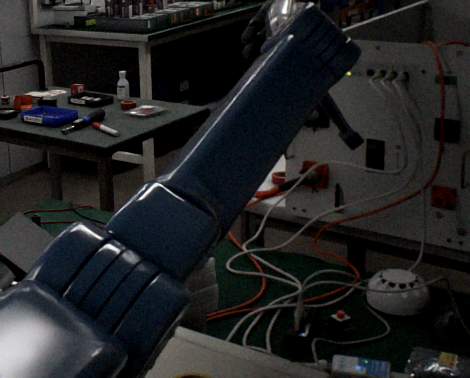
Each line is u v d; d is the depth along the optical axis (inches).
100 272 23.55
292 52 33.28
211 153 29.42
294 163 67.21
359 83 61.99
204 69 227.49
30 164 179.46
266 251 61.91
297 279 57.76
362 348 48.48
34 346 18.87
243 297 55.80
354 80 62.21
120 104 104.38
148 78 157.78
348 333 50.25
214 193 28.68
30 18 172.72
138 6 160.87
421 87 58.86
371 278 54.02
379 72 60.38
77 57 187.12
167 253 26.06
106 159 89.85
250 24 45.72
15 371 17.71
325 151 65.10
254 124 30.80
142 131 93.14
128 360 21.62
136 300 23.15
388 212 62.56
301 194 67.37
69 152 93.34
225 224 28.33
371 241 67.51
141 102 106.40
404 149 56.05
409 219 61.54
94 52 191.40
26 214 73.90
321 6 215.86
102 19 161.04
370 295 53.13
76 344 19.74
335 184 65.10
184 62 219.72
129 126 95.58
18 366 17.91
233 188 29.10
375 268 123.75
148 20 155.17
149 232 26.47
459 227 59.09
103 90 195.43
